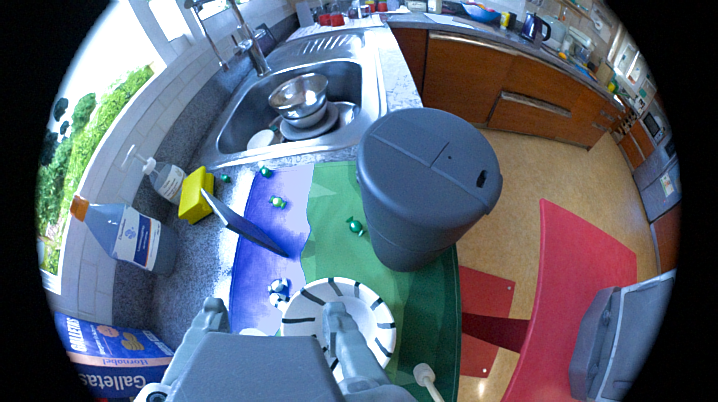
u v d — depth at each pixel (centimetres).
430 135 9.0
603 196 93.3
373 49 48.7
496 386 63.7
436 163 8.3
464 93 106.4
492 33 62.6
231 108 44.6
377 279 22.1
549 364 13.6
